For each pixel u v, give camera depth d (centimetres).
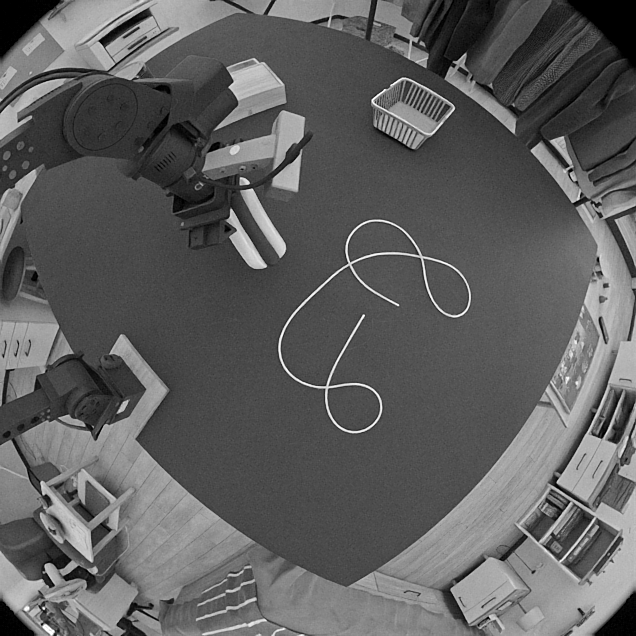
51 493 64.0
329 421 42.8
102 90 6.3
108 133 9.3
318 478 42.6
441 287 43.1
